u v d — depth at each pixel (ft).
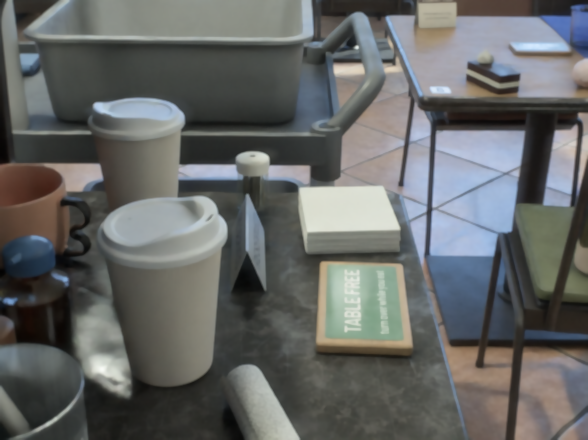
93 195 3.063
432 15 7.279
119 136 2.547
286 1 4.520
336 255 2.679
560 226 5.663
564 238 5.512
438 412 1.988
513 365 4.994
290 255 2.674
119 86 3.790
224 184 5.006
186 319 1.962
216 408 1.989
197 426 1.931
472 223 9.150
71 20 4.339
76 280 2.515
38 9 12.603
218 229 1.961
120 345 2.216
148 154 2.603
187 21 4.556
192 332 1.994
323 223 2.699
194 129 3.844
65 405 1.685
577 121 8.136
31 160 3.610
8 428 1.613
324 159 3.627
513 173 10.416
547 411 6.290
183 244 1.863
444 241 8.746
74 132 3.565
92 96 3.814
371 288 2.426
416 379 2.102
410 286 2.512
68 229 2.644
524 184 7.083
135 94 3.811
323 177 3.667
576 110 5.583
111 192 2.698
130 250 1.858
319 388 2.064
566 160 10.830
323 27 17.200
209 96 3.820
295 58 3.765
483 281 7.855
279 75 3.772
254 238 2.586
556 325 5.051
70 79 3.769
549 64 6.300
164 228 1.945
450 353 6.943
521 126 8.161
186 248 1.870
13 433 1.615
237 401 1.899
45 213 2.498
